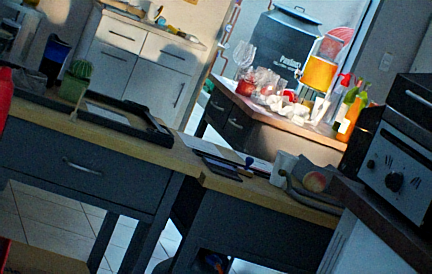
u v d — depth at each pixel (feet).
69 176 11.703
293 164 12.856
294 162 12.849
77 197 11.799
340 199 8.368
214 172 12.210
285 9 36.443
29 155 11.537
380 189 8.160
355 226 8.318
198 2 24.532
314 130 18.253
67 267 13.336
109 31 22.769
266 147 18.017
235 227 12.331
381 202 8.225
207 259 13.190
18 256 13.004
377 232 7.716
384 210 7.957
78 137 11.478
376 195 8.432
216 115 19.540
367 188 8.497
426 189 7.586
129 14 22.941
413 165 7.844
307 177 13.292
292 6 38.328
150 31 24.269
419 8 25.876
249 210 12.319
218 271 13.433
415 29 25.989
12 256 12.920
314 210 12.452
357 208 8.086
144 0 24.220
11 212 17.879
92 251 13.778
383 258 8.451
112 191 11.865
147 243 12.114
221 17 24.751
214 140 31.412
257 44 36.680
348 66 25.981
